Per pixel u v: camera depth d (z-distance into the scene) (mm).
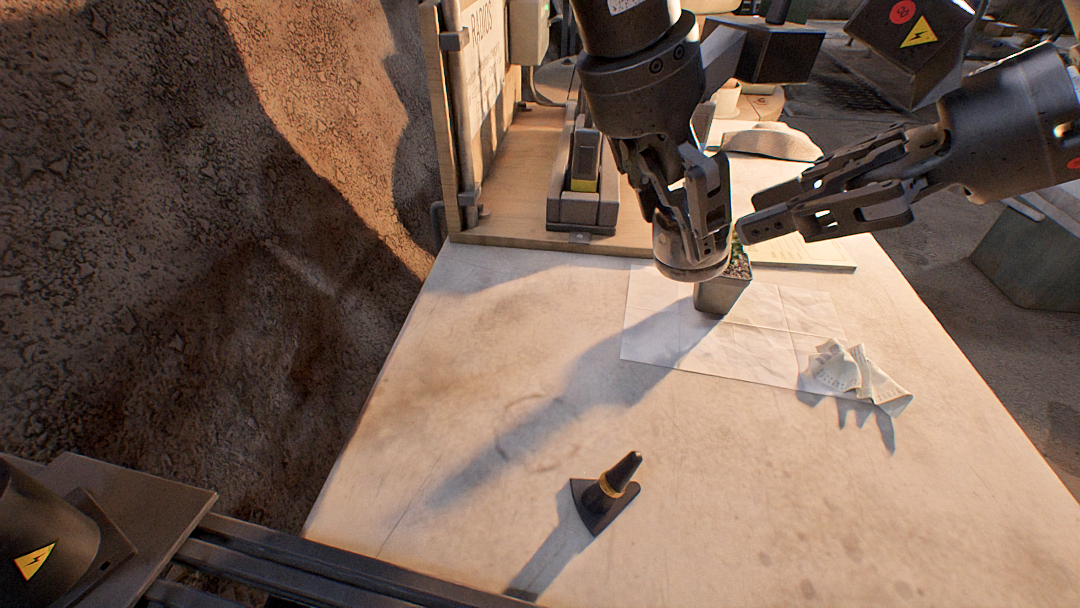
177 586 286
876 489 368
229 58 1010
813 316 521
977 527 346
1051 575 322
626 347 483
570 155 586
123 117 766
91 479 332
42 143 649
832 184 293
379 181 1437
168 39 852
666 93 271
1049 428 1273
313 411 987
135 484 330
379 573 293
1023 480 375
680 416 419
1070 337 1541
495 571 321
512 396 435
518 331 501
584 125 550
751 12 3312
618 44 259
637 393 439
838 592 313
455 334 497
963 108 245
